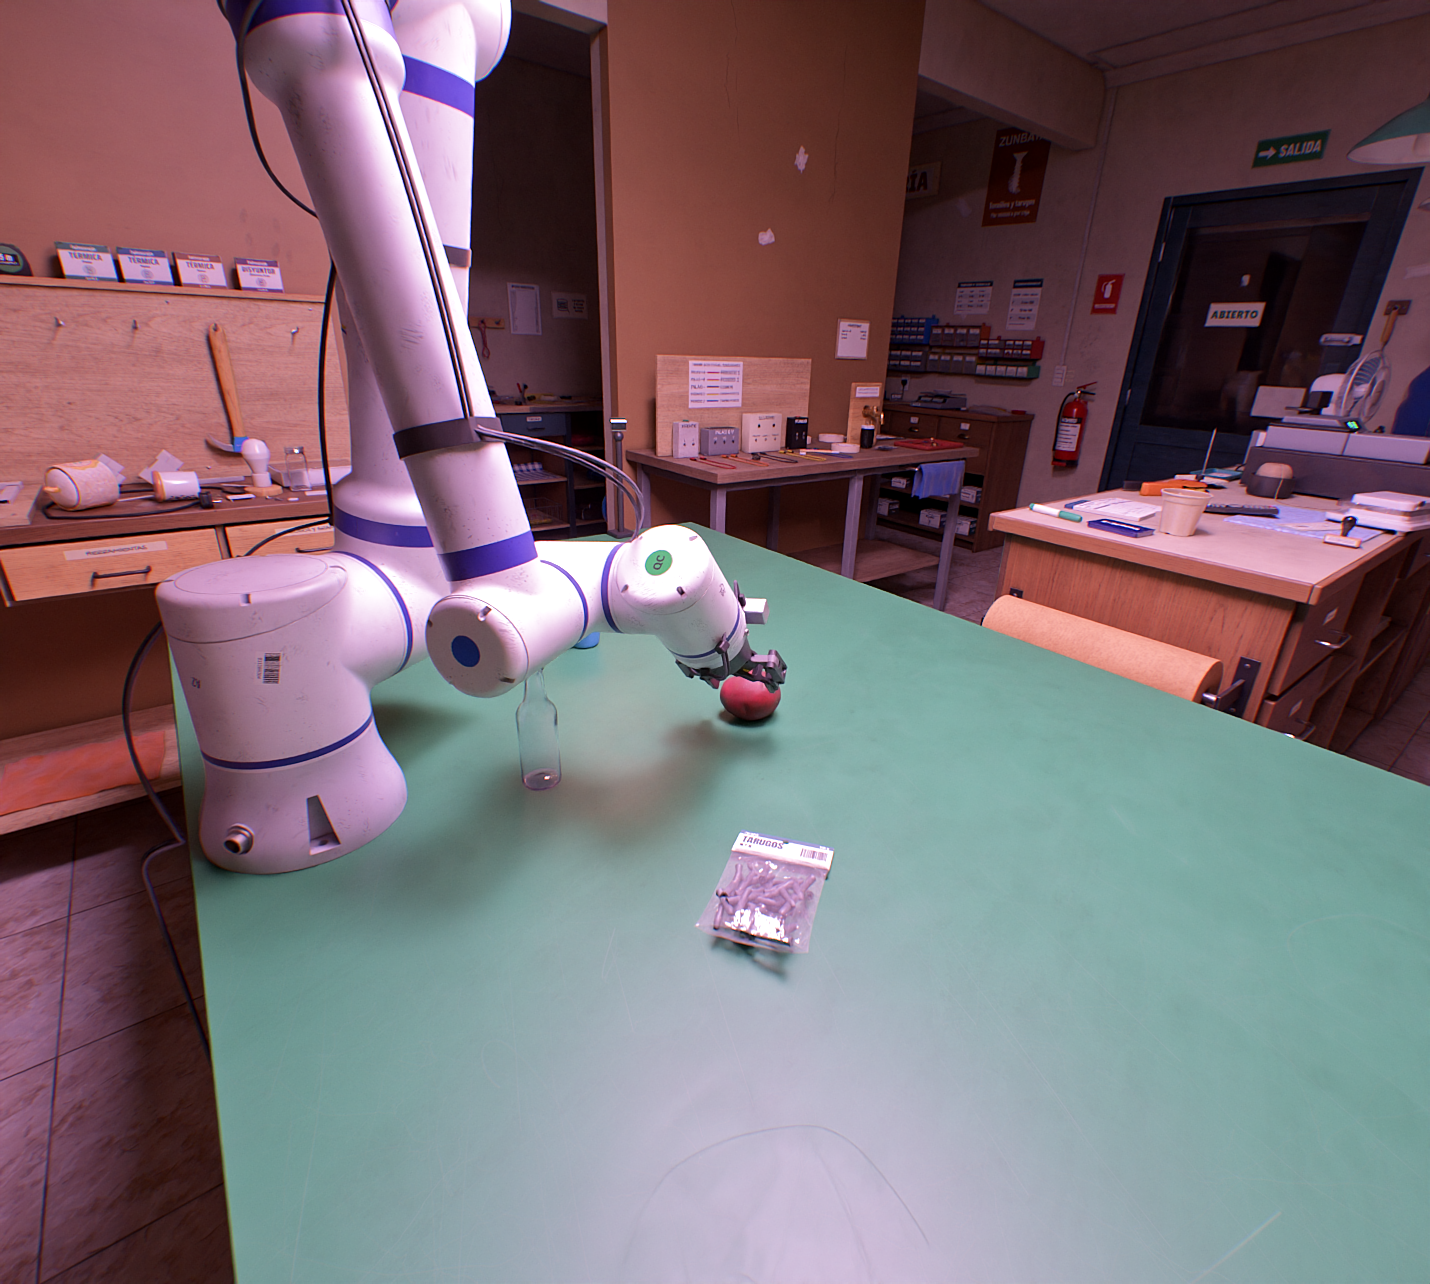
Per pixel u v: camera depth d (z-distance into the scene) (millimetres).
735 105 2646
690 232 2694
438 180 668
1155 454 4249
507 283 4442
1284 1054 564
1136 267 4080
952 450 3187
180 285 1805
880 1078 533
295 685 675
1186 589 1340
